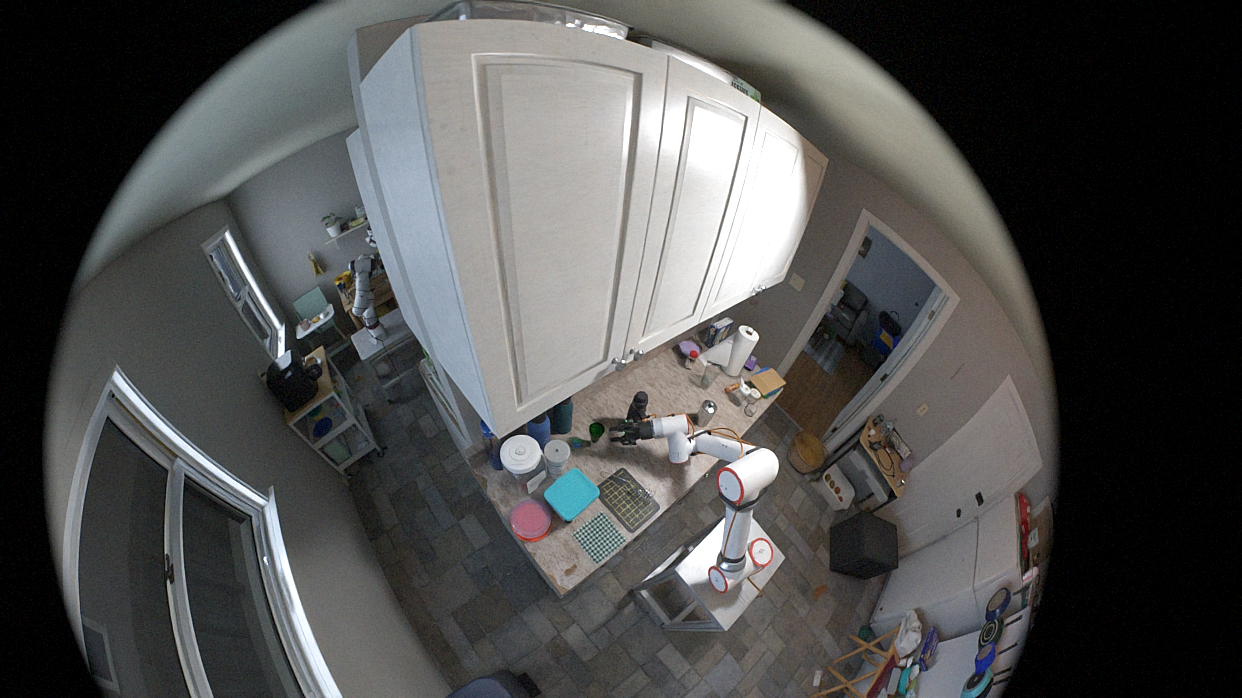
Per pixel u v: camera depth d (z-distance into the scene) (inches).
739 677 60.90
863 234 39.47
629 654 67.03
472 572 77.86
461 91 6.25
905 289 83.48
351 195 76.83
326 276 96.01
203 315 31.59
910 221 22.85
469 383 25.44
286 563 35.67
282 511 44.01
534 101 8.01
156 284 14.43
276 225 64.01
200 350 29.98
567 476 46.77
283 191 55.67
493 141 9.21
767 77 9.30
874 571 62.05
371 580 66.22
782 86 9.70
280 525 38.86
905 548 65.43
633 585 75.74
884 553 57.13
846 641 59.46
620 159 12.90
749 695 57.73
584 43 5.34
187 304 25.34
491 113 7.88
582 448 53.88
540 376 25.10
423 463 93.63
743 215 23.34
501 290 16.84
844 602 66.21
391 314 96.74
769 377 59.42
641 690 62.12
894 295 93.59
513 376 23.43
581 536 46.48
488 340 18.89
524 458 42.22
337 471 86.62
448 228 11.75
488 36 3.97
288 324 94.97
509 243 14.42
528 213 13.43
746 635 66.58
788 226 30.86
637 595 74.42
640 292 24.46
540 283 17.84
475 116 7.64
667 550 79.90
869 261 97.54
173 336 21.32
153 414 16.05
